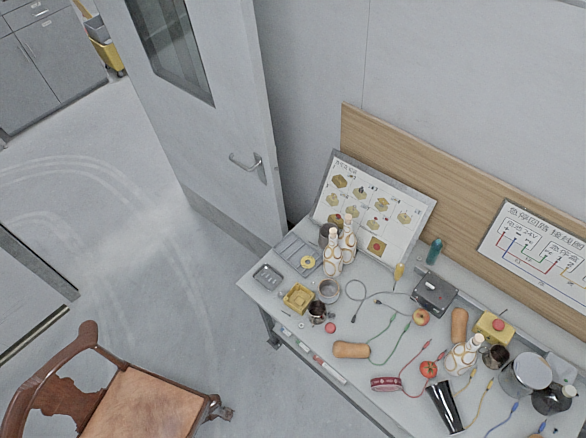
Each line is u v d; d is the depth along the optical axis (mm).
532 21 927
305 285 1608
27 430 2075
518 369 1241
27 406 1415
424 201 1475
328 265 1548
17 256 2030
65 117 3503
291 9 1421
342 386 1891
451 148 1339
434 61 1170
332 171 1659
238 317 2368
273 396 2108
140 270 2585
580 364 1380
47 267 2203
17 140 3366
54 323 2407
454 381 1372
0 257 1969
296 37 1496
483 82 1108
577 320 1373
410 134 1358
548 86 997
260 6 1519
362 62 1358
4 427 1336
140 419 1640
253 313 2377
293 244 1717
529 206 1200
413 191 1489
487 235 1396
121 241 2722
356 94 1478
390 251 1604
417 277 1601
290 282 1619
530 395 1334
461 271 1606
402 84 1304
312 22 1393
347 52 1374
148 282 2532
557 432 1268
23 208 2936
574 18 867
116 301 2469
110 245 2708
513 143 1168
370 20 1227
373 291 1577
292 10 1420
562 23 889
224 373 2188
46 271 2211
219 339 2298
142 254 2653
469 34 1048
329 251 1490
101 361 2261
